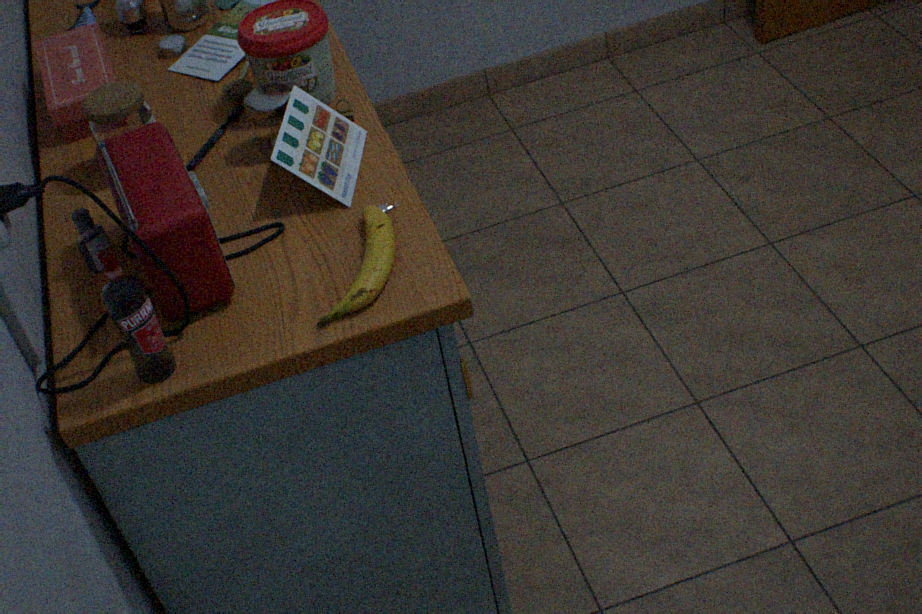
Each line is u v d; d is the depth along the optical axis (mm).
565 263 2451
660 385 2156
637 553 1897
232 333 1179
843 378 2095
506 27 2882
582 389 2181
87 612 1076
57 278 1297
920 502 1878
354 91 1484
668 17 2989
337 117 1389
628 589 1850
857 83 2751
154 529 1268
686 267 2380
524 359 2264
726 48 2955
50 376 1237
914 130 2585
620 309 2322
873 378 2084
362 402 1237
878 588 1779
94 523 1219
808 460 1976
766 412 2067
